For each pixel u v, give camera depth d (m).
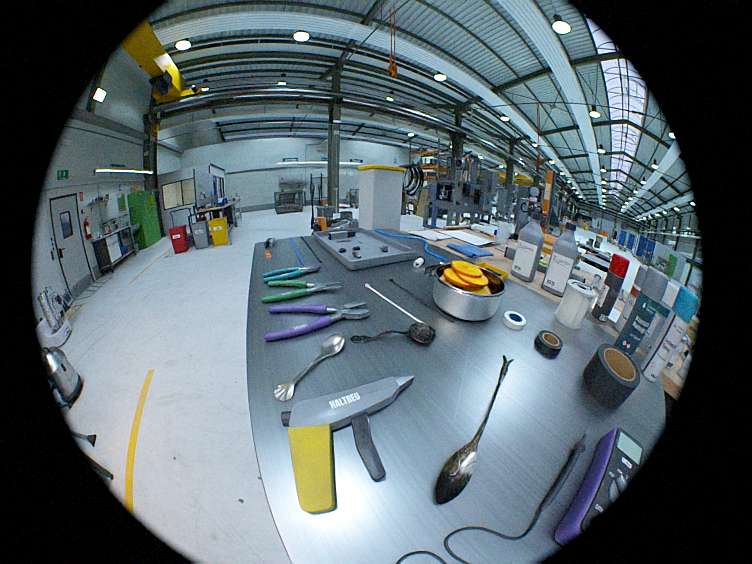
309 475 0.117
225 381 1.064
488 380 0.235
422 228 5.815
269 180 9.824
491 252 0.878
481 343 0.307
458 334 0.332
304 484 0.108
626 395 0.097
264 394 0.212
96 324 1.018
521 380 0.223
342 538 0.073
